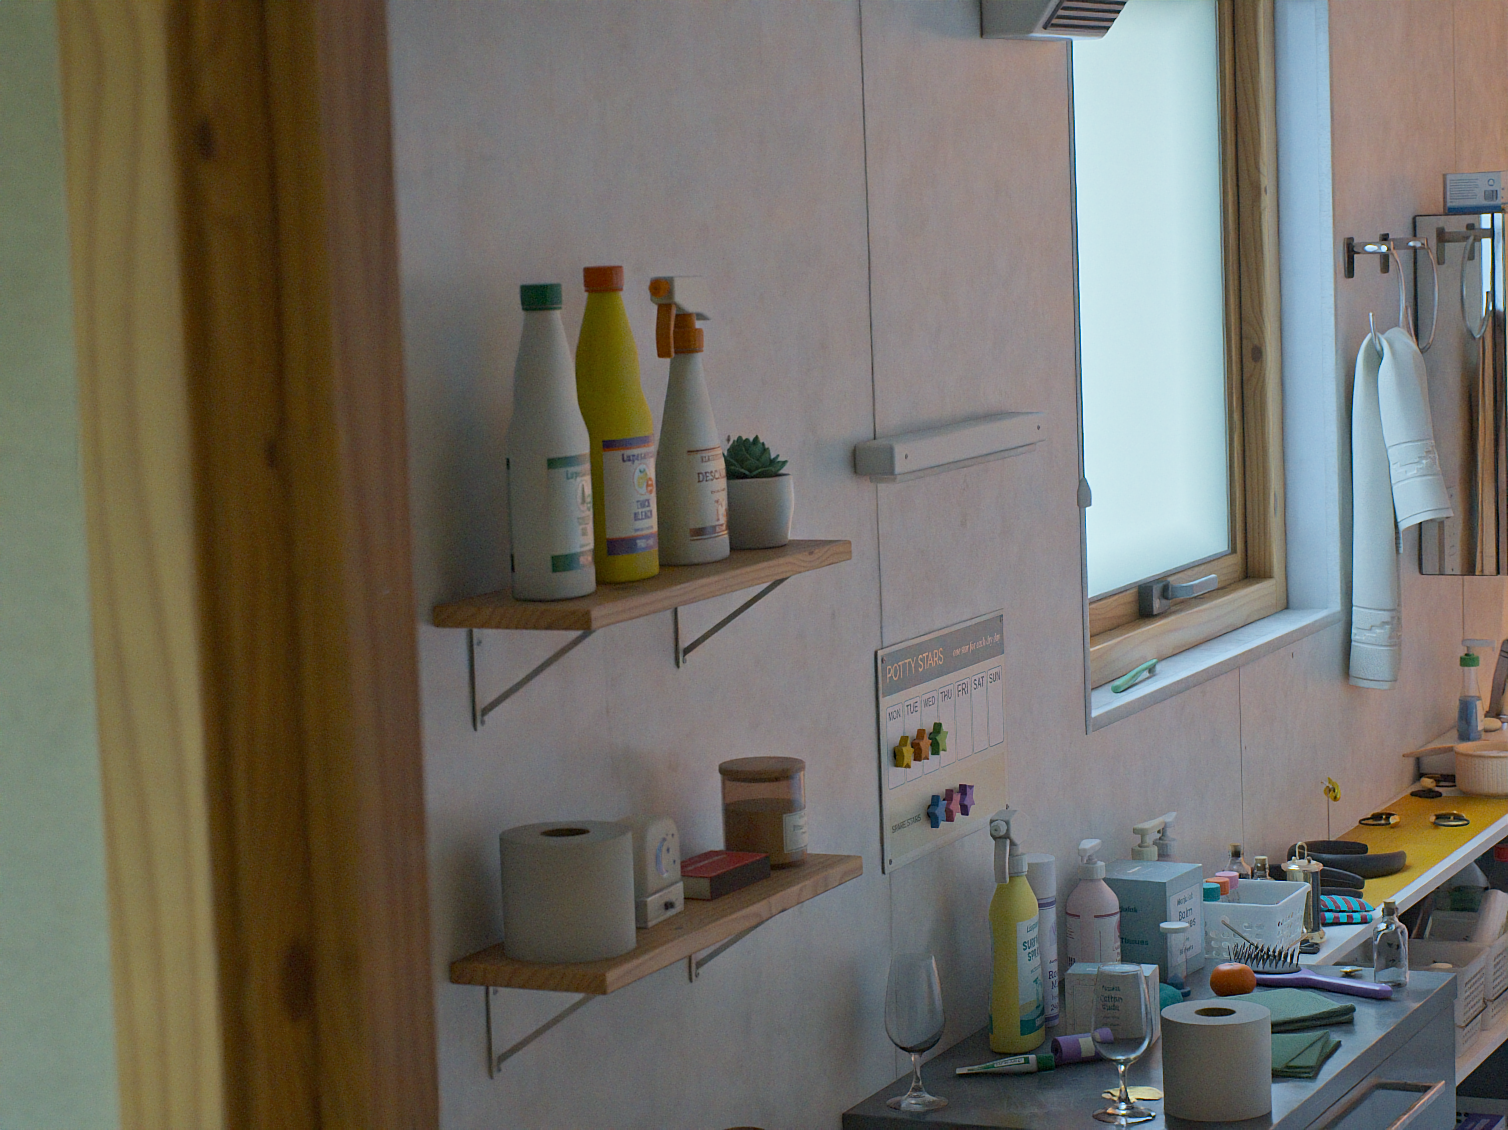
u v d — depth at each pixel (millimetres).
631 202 3288
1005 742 4124
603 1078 3260
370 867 1567
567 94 3176
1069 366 4307
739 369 3495
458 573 3015
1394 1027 4011
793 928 3623
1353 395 5387
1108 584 4848
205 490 1510
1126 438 4905
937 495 3945
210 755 1516
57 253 1538
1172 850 4516
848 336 3726
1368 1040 3948
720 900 3219
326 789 1560
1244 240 5281
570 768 3196
